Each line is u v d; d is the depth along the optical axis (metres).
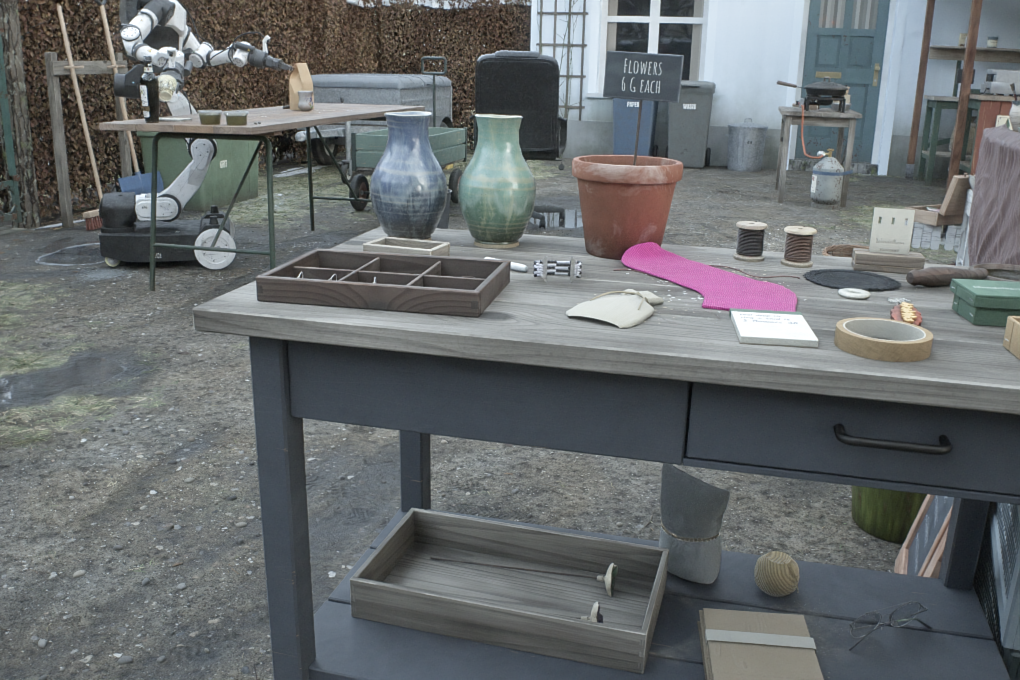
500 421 0.957
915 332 0.885
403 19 10.356
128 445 2.462
